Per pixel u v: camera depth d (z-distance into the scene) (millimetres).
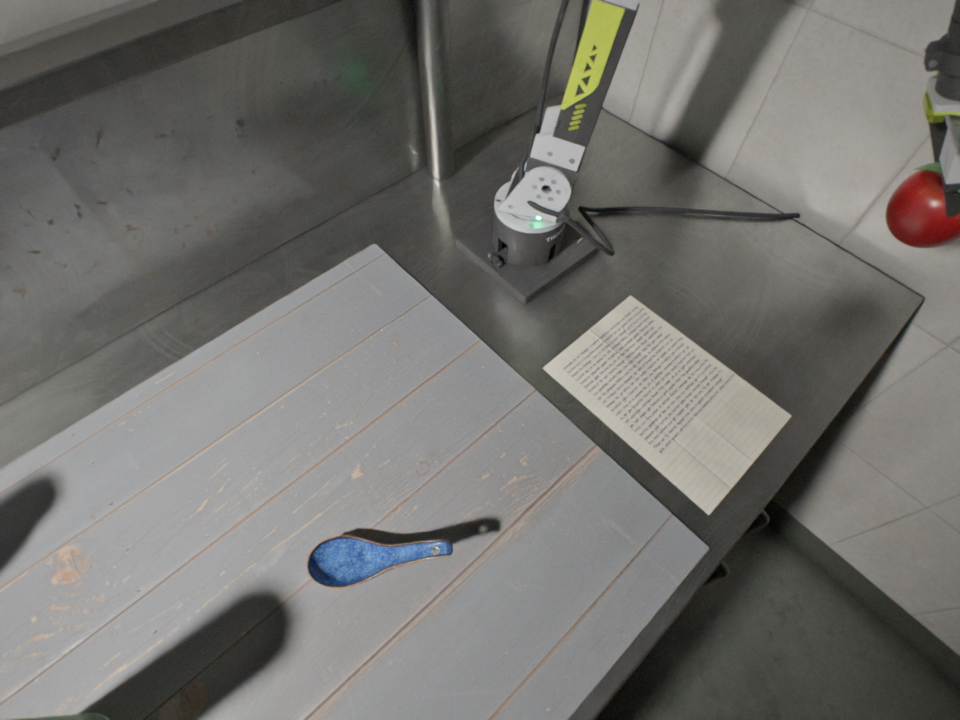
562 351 626
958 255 641
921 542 941
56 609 462
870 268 708
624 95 877
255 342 623
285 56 548
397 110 699
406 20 619
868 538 1039
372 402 582
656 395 594
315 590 476
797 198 757
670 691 1078
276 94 569
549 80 878
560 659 449
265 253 702
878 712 1057
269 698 430
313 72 582
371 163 728
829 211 732
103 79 407
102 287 572
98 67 400
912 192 469
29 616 458
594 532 508
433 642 455
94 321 591
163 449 548
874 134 636
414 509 518
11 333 534
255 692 432
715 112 775
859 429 906
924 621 1049
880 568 1060
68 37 407
